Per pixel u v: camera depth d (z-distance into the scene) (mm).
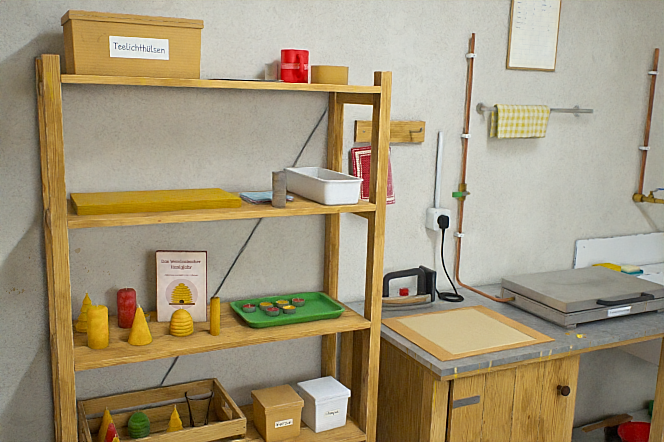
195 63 1591
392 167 2205
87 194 1700
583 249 2663
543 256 2590
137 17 1507
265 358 2124
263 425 1896
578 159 2578
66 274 1493
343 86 1715
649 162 2763
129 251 1867
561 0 2383
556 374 1925
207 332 1767
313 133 2044
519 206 2487
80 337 1704
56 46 1688
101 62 1497
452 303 2242
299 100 2012
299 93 2008
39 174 1726
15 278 1746
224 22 1867
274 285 2090
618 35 2552
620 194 2720
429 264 2348
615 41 2550
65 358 1527
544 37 2376
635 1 2559
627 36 2574
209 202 1677
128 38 1511
